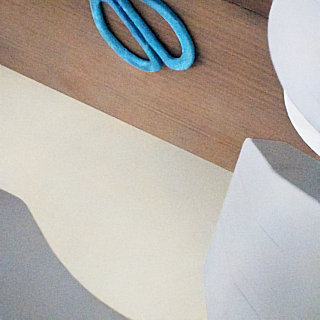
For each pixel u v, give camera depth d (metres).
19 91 0.919
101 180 0.864
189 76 0.340
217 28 0.290
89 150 0.885
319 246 0.117
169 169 0.886
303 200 0.120
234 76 0.319
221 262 0.164
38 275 0.085
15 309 0.078
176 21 0.294
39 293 0.081
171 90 0.363
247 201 0.145
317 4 0.088
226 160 0.413
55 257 0.089
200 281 0.811
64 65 0.399
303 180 0.127
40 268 0.086
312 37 0.092
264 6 0.261
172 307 0.789
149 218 0.845
